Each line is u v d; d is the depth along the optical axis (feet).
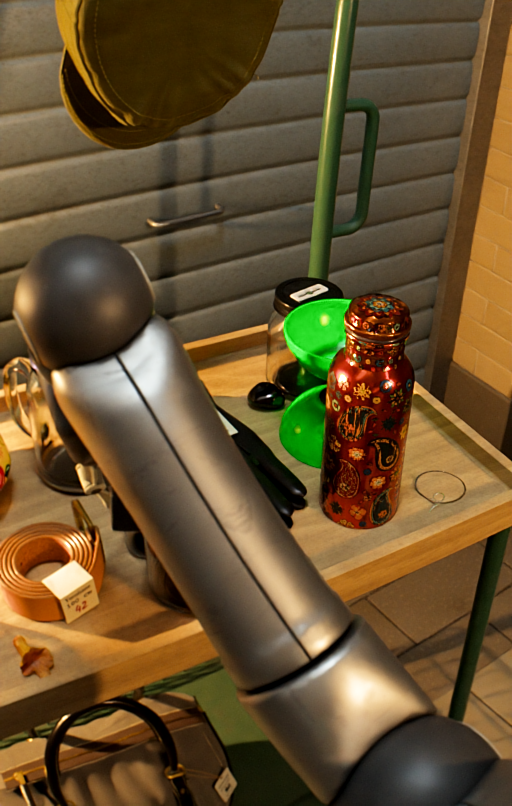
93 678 1.911
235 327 4.963
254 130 4.482
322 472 2.636
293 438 2.889
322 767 1.284
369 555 2.467
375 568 2.480
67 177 3.777
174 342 1.400
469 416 6.549
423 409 3.225
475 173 5.813
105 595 2.205
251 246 4.798
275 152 4.635
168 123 2.263
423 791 1.261
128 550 2.371
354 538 2.615
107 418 1.299
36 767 2.905
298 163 4.815
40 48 3.407
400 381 2.462
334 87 3.187
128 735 3.155
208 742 3.366
